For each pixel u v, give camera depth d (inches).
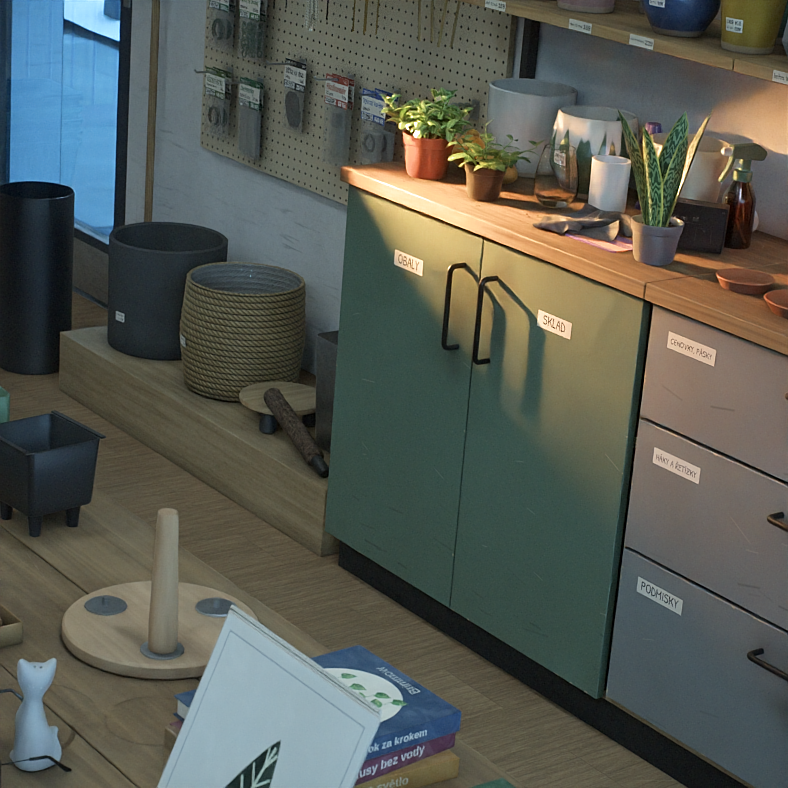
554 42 164.90
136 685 84.90
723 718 133.73
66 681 84.76
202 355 188.62
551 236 143.08
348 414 163.83
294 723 62.58
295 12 192.23
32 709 77.18
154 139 215.10
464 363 150.73
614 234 143.10
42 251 207.64
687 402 132.38
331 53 188.46
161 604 85.24
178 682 85.43
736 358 128.30
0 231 208.45
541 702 150.83
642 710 140.07
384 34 181.56
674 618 136.20
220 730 65.00
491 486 150.16
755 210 149.76
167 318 198.24
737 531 130.33
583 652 144.29
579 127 152.12
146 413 193.87
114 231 201.96
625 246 141.50
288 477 175.25
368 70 184.22
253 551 173.10
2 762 78.09
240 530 177.18
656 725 139.13
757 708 131.07
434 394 154.22
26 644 87.69
